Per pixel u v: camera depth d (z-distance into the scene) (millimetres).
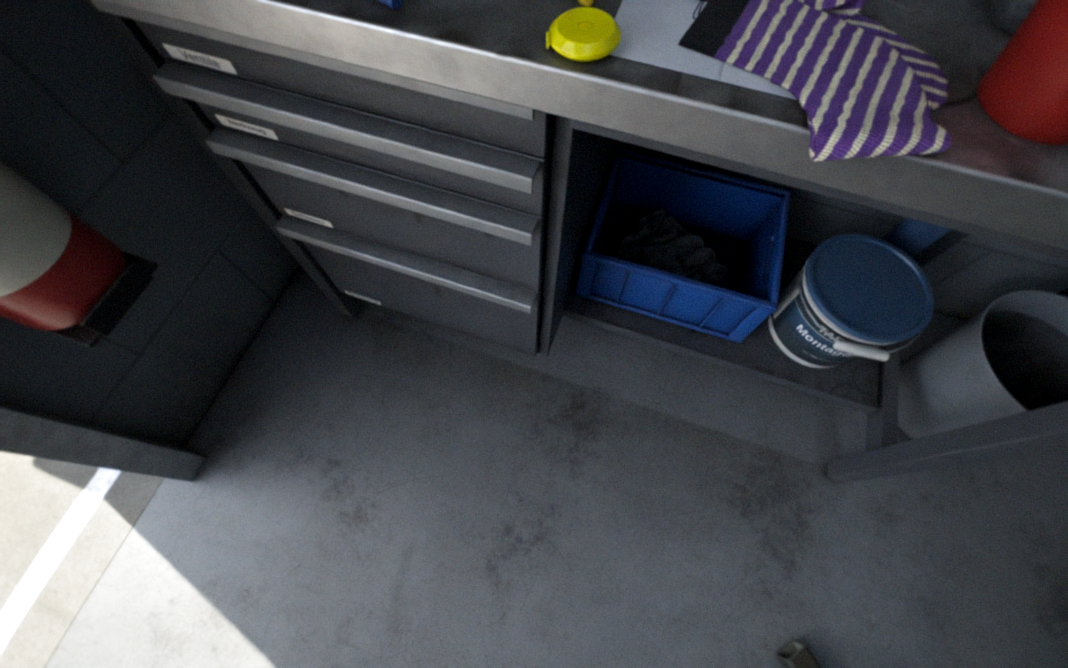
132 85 721
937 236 846
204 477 1024
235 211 986
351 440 1061
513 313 815
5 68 574
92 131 689
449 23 338
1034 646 901
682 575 952
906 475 1035
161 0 384
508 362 1141
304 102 498
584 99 332
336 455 1046
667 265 986
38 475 1024
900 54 322
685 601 932
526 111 383
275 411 1087
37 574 943
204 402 1069
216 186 922
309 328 1175
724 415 1090
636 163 987
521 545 973
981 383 838
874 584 946
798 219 1094
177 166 832
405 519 993
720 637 907
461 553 966
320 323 1181
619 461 1045
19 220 511
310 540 974
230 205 969
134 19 482
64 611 917
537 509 1003
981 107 306
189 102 590
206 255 950
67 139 662
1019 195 285
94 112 684
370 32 342
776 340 975
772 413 1092
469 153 469
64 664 881
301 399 1099
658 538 980
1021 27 278
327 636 904
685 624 916
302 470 1032
